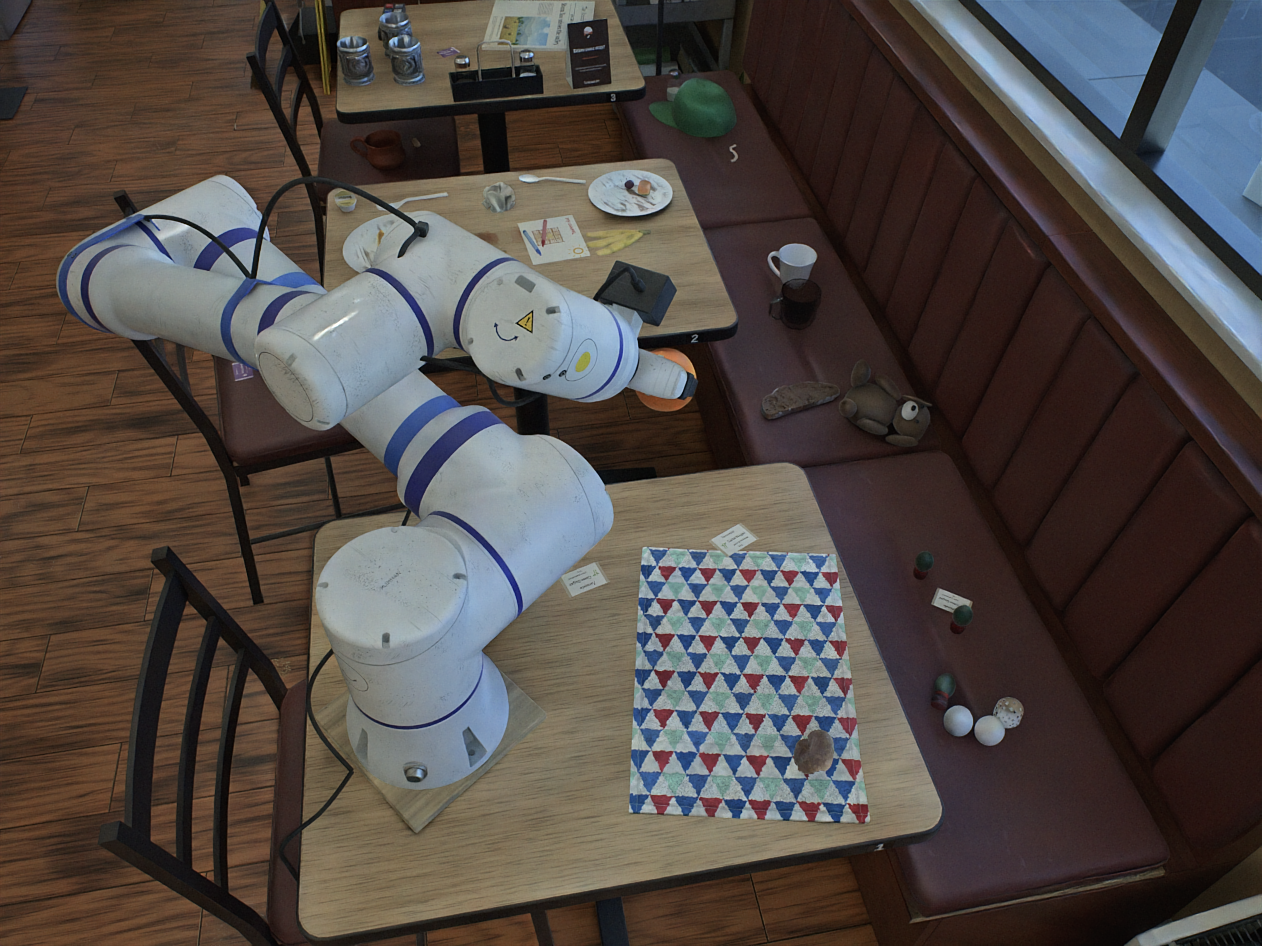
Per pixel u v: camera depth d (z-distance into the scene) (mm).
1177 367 1378
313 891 1090
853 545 1775
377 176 2596
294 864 1366
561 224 1984
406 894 1087
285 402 860
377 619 978
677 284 1848
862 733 1220
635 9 3198
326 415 826
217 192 1284
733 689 1257
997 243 1783
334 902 1082
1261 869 1421
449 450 1120
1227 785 1319
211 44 4239
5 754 1995
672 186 2082
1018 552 1838
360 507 2445
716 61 3765
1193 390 1345
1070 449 1599
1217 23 1433
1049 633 1668
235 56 4160
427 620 977
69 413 2675
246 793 1938
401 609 986
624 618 1336
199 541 2371
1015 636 1643
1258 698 1258
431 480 1121
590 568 1391
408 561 1028
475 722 1141
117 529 2397
